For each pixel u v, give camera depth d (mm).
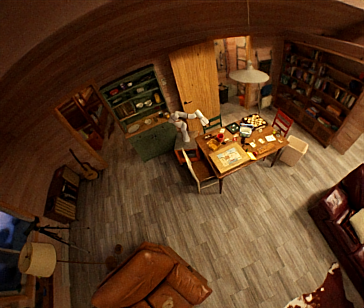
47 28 426
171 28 1535
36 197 1917
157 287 1270
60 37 771
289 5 1127
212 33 1858
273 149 1736
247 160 1697
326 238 1242
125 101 2144
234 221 1951
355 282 702
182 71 2066
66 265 1783
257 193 2122
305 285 1034
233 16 1484
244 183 2297
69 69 1378
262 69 2535
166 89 2466
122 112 2427
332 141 2094
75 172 3086
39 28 401
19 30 346
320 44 1439
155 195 2563
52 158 2510
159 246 1532
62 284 1462
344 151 1873
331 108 1744
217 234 1894
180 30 1666
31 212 1668
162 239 2020
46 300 911
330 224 1166
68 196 2531
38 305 818
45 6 337
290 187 1998
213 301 1279
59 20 430
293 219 1676
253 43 2129
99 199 2780
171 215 2254
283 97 2859
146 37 1568
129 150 3547
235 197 2188
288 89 2832
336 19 1362
